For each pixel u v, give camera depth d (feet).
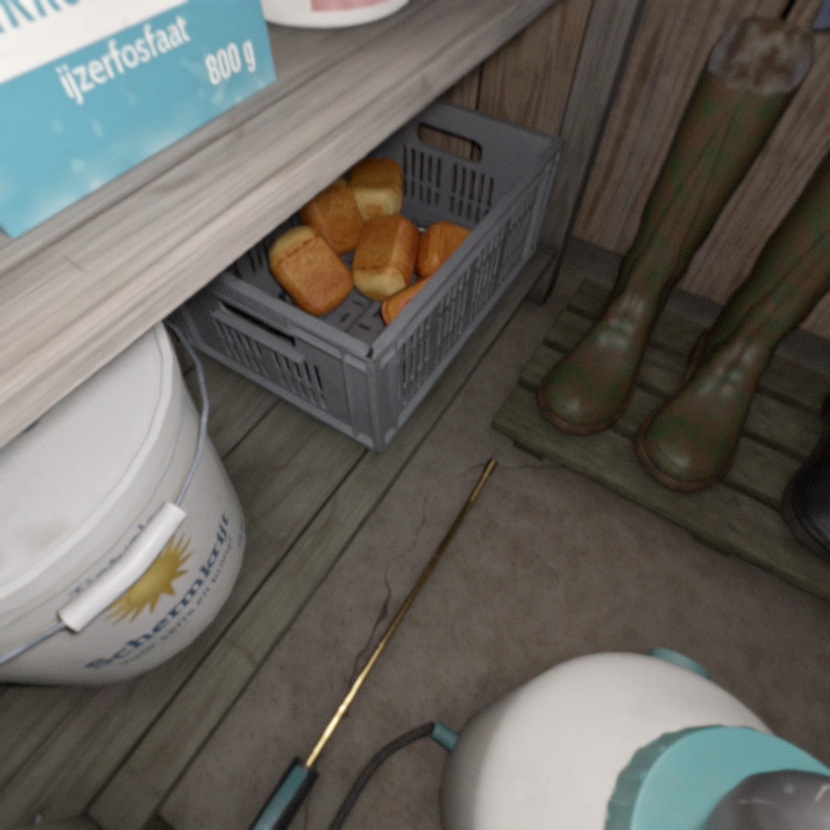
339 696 1.791
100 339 0.546
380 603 1.964
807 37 1.610
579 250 3.103
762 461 2.172
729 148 1.628
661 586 2.020
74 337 0.520
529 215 2.169
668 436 2.039
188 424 1.137
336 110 0.765
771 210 2.325
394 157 2.459
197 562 1.281
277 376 1.898
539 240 2.538
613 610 1.967
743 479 2.124
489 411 2.454
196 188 0.654
